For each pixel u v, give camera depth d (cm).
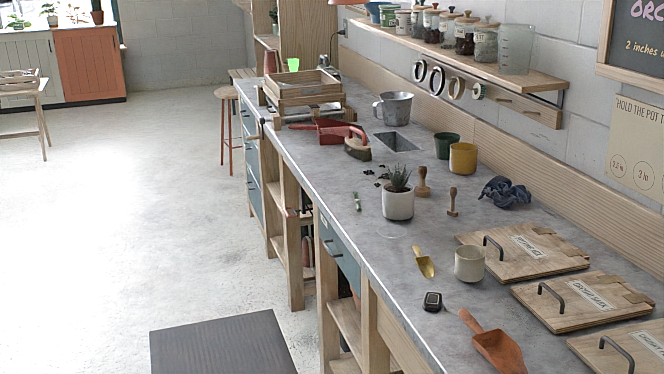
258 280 348.9
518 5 214.0
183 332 305.3
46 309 328.4
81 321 317.4
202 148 559.8
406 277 170.5
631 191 174.4
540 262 171.8
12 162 540.9
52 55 674.8
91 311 325.5
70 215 436.3
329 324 254.5
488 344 141.1
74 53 680.9
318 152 265.6
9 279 358.0
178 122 636.9
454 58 230.1
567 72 193.9
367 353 196.5
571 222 198.0
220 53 774.7
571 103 194.1
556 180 202.5
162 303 330.4
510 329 147.6
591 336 141.0
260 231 404.7
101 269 365.5
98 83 698.4
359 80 376.1
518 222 199.1
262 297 332.9
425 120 293.2
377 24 311.6
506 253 177.0
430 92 271.0
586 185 188.6
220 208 439.6
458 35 229.6
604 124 181.2
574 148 195.7
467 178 234.1
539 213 204.7
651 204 167.9
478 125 246.2
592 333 145.2
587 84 185.9
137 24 736.5
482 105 246.2
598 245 183.7
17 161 542.9
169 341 299.0
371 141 276.8
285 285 343.3
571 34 189.7
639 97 166.8
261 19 489.9
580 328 145.9
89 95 699.5
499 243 182.6
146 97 735.3
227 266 364.3
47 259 378.6
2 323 317.8
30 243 398.8
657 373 129.0
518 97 217.5
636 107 166.8
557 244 181.0
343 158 257.9
